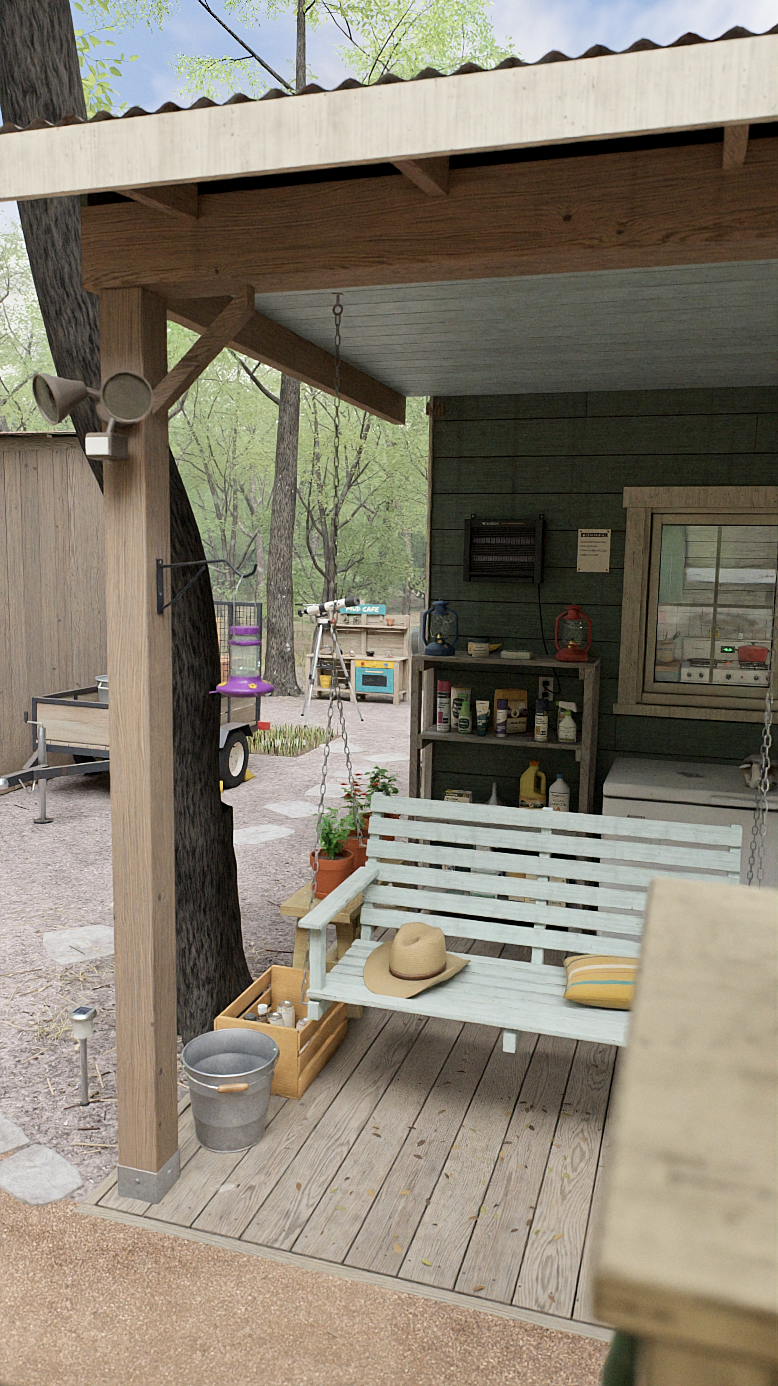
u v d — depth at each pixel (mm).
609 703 4638
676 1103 466
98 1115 3060
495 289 2836
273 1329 2223
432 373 4126
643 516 4470
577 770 4722
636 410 4439
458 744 4883
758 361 3762
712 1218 385
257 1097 2870
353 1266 2427
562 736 4401
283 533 12138
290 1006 3542
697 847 3934
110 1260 2431
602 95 1677
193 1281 2365
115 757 2508
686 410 4376
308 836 6177
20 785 7259
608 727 4653
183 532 3305
